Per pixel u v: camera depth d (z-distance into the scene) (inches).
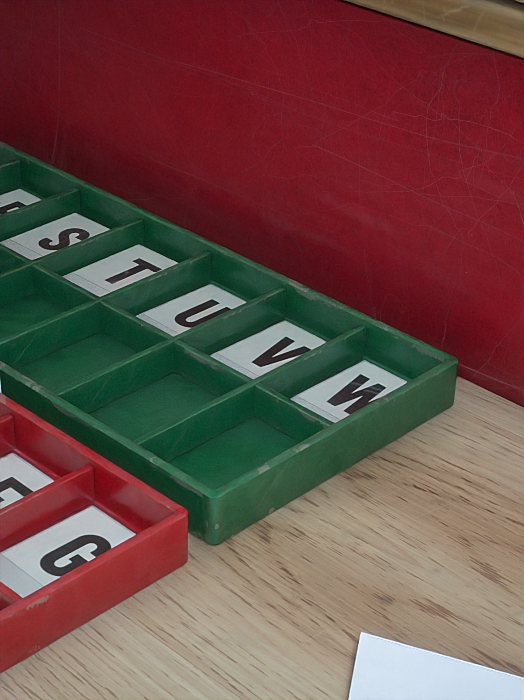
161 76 36.34
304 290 33.61
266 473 27.91
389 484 29.44
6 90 40.91
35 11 38.85
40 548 27.01
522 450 30.52
